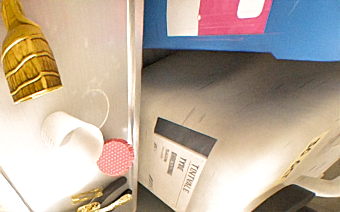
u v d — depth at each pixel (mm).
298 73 237
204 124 259
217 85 275
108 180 398
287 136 193
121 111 297
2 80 208
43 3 180
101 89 260
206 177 280
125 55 243
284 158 202
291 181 268
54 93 239
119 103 286
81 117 276
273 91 230
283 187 240
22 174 301
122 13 211
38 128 261
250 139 214
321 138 195
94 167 356
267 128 204
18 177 302
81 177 360
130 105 294
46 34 197
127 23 219
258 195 251
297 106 198
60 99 247
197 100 275
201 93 278
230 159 236
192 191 324
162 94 320
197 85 293
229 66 300
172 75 340
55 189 353
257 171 218
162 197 422
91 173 363
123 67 252
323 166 286
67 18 195
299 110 195
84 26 205
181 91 300
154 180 414
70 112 264
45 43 162
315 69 232
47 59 161
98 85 255
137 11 209
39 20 187
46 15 187
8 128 245
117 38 226
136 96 281
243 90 249
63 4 187
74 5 190
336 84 200
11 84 174
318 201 419
